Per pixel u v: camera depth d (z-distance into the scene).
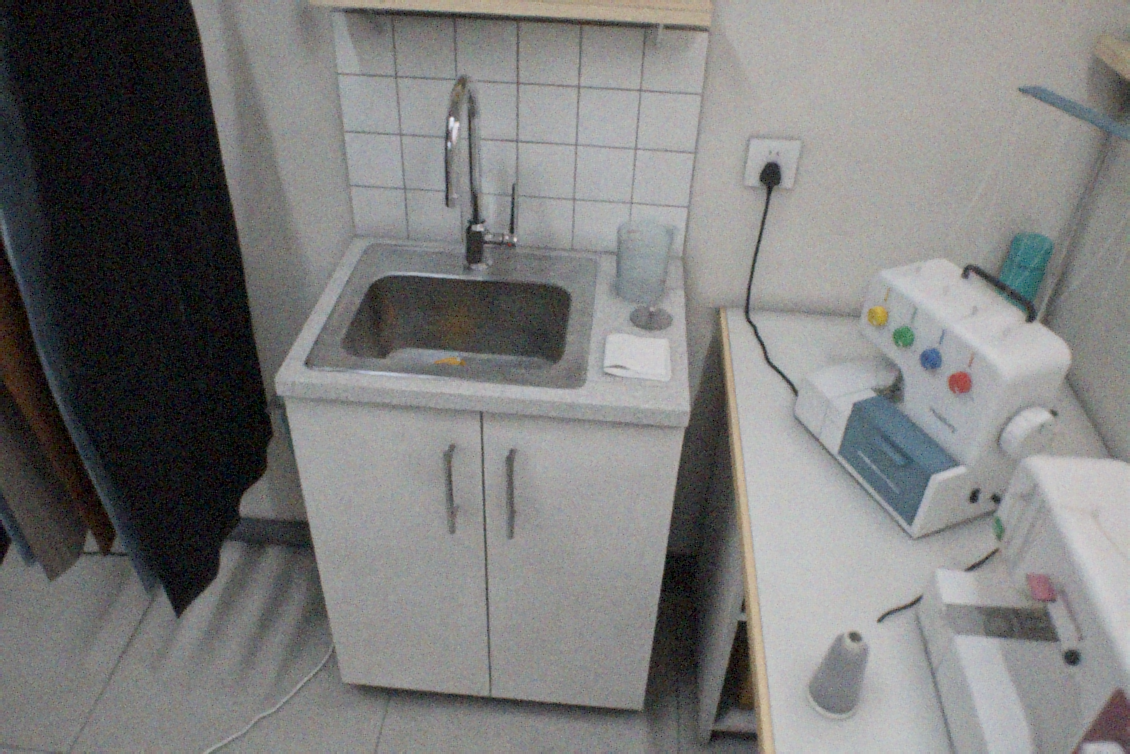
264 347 1.828
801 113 1.454
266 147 1.563
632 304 1.490
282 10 1.418
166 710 1.805
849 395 1.334
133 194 1.216
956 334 1.136
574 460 1.366
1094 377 1.446
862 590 1.147
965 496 1.204
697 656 1.928
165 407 1.342
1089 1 1.311
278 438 1.976
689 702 1.869
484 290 1.549
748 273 1.639
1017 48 1.363
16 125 1.074
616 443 1.339
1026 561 0.905
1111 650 0.738
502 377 1.311
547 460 1.370
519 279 1.537
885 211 1.545
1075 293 1.527
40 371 1.283
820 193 1.535
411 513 1.463
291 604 2.036
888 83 1.413
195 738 1.759
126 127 1.185
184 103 1.345
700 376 1.786
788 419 1.421
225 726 1.783
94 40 1.102
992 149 1.462
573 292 1.509
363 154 1.550
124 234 1.219
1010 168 1.479
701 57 1.406
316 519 1.490
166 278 1.330
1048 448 1.233
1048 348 1.109
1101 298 1.441
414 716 1.821
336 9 1.411
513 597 1.570
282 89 1.497
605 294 1.512
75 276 1.108
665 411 1.274
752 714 1.761
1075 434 1.415
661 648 1.977
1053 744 0.881
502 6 1.266
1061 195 1.499
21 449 1.375
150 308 1.306
